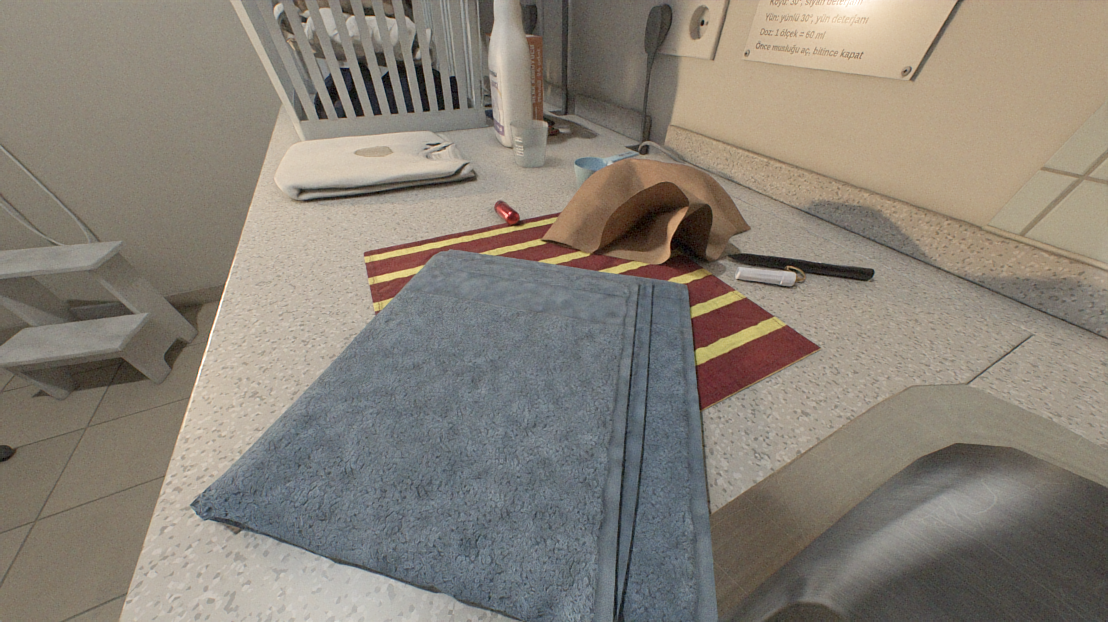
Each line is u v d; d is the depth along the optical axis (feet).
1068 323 0.976
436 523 0.512
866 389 0.785
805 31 1.329
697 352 0.852
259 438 0.610
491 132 2.343
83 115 3.853
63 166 4.010
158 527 0.549
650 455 0.627
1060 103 0.913
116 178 4.251
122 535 3.103
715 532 0.556
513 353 0.769
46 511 3.235
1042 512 0.700
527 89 1.904
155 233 4.721
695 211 1.057
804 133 1.447
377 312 0.936
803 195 1.473
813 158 1.445
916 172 1.187
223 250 5.183
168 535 0.541
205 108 4.228
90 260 3.745
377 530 0.506
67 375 4.185
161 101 4.040
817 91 1.364
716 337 0.894
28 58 3.493
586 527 0.516
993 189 1.052
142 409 4.049
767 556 0.533
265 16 1.652
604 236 1.160
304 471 0.566
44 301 4.093
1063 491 0.666
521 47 1.780
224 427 0.678
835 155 1.375
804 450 0.671
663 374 0.766
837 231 1.367
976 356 0.872
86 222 4.365
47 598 2.775
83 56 3.625
